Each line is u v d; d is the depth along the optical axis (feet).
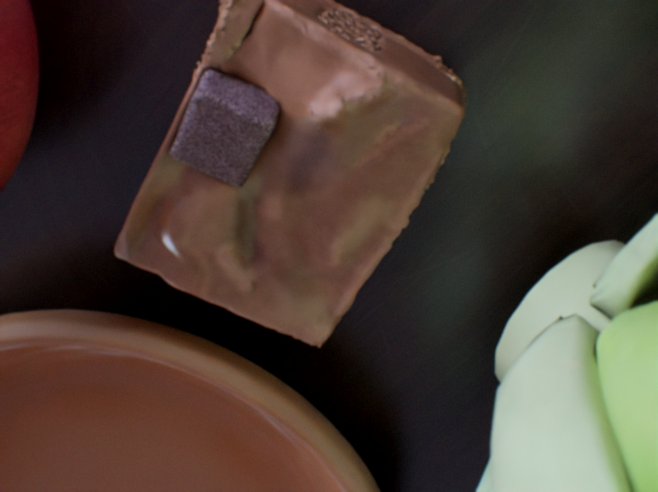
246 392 0.668
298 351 0.757
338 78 0.571
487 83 0.653
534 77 0.648
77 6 0.659
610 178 0.672
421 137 0.590
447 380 0.755
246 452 0.772
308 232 0.628
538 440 0.396
